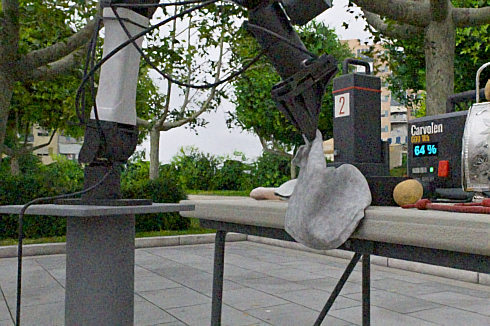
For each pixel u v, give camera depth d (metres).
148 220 7.088
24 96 27.403
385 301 3.293
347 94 1.321
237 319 2.843
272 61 0.744
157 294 3.520
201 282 3.961
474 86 21.761
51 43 27.574
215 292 1.150
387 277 4.173
